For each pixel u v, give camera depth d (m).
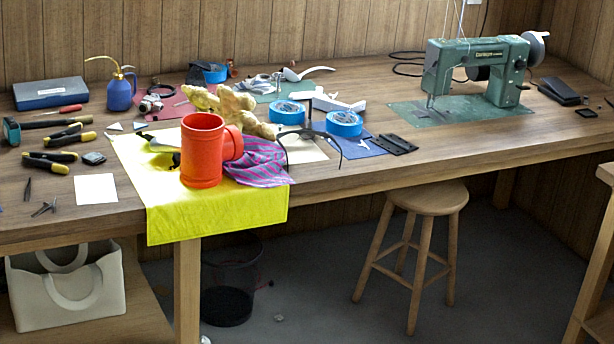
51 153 2.035
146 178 2.010
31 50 2.418
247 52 2.802
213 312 2.699
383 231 2.780
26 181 1.937
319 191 2.113
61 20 2.420
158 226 1.919
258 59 2.837
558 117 2.667
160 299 2.836
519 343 2.787
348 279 3.066
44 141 2.102
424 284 2.748
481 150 2.356
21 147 2.097
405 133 2.410
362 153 2.255
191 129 1.912
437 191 2.688
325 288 3.000
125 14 2.516
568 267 3.271
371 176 2.174
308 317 2.832
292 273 3.068
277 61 2.878
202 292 2.862
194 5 2.617
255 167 2.060
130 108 2.388
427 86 2.523
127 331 2.330
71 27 2.448
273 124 2.373
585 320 2.574
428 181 2.389
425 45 3.159
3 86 2.428
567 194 3.392
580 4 3.132
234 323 2.733
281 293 2.946
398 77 2.841
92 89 2.496
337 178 2.120
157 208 1.895
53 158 2.035
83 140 2.155
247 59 2.816
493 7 3.230
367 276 2.877
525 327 2.876
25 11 2.346
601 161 3.168
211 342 2.656
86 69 2.544
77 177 1.979
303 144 2.272
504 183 3.602
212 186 1.999
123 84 2.339
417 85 2.789
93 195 1.909
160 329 2.358
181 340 2.210
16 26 2.355
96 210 1.850
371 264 2.843
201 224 1.977
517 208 3.698
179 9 2.599
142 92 2.504
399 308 2.927
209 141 1.932
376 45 3.048
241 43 2.773
